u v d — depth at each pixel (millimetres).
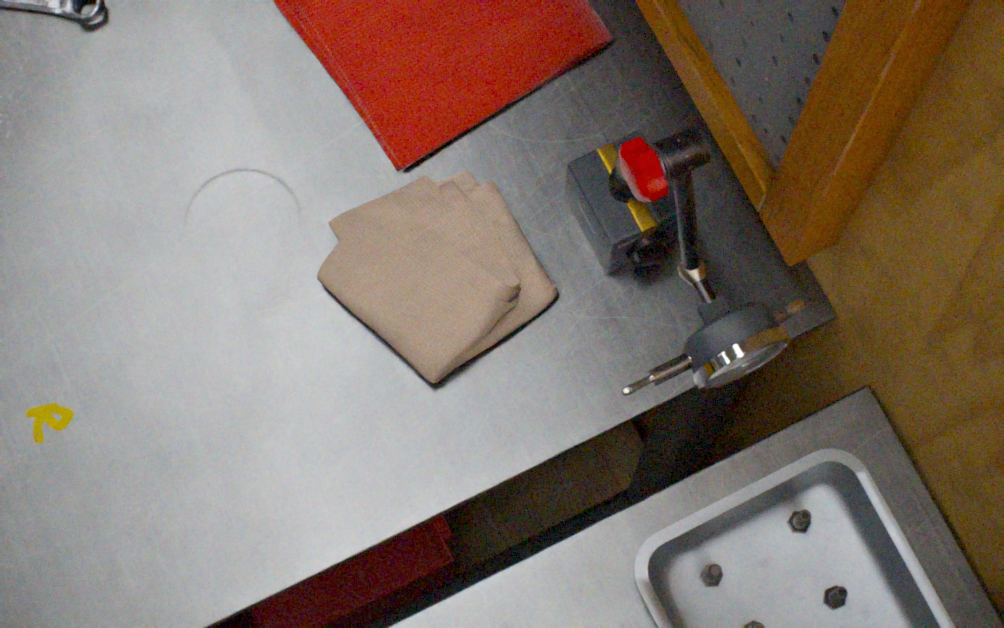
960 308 880
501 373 1056
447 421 1047
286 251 1077
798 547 1025
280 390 1051
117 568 1018
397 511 1030
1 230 1079
